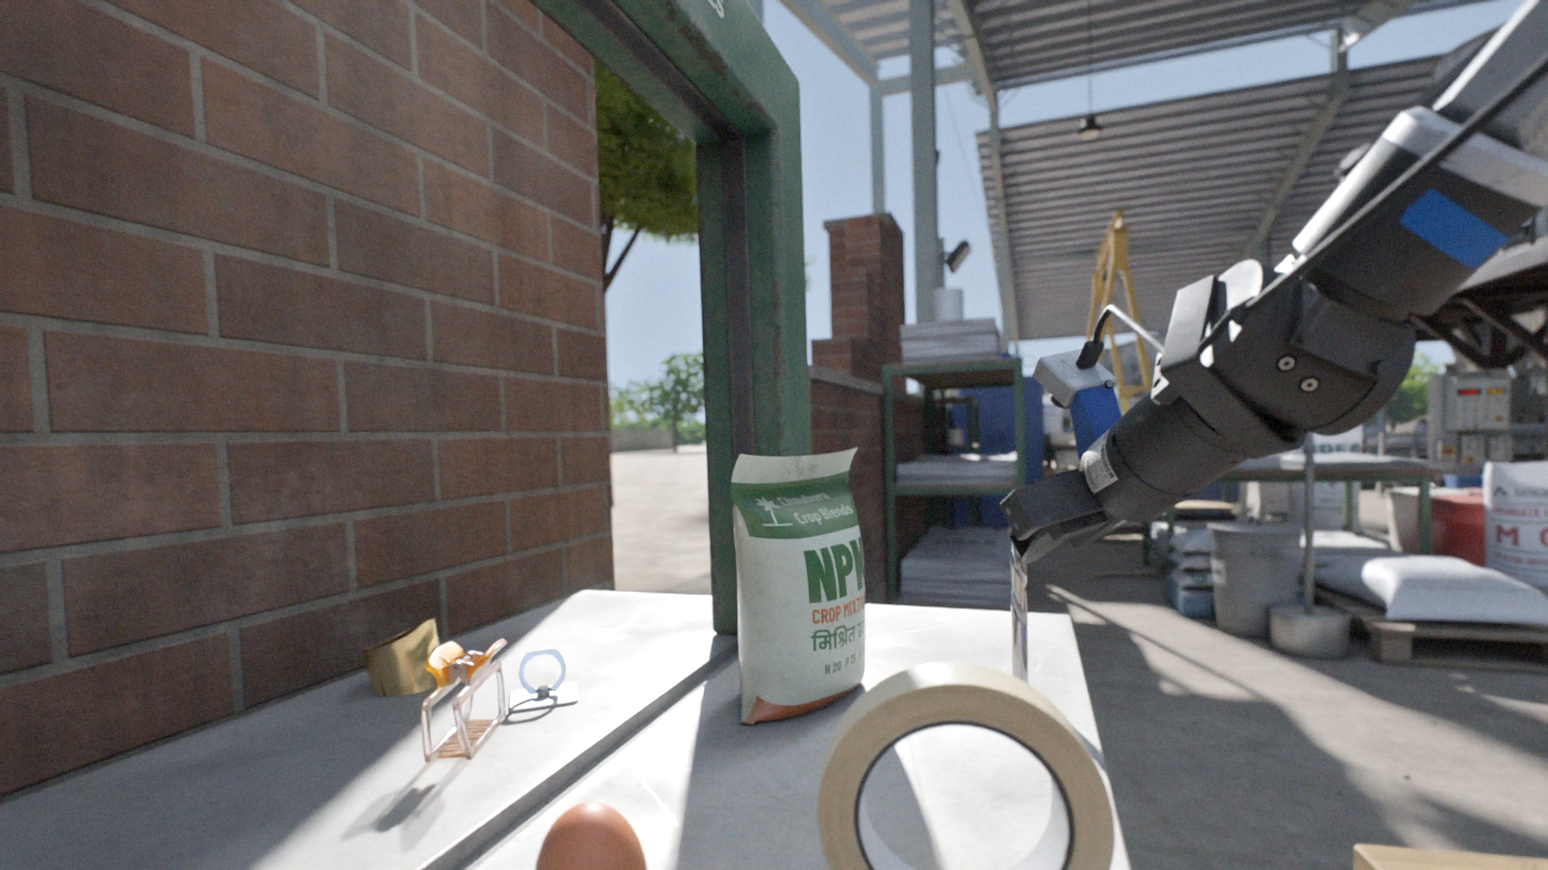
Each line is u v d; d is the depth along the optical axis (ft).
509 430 3.198
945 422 18.598
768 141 2.223
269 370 2.186
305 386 2.294
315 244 2.334
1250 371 0.994
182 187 1.966
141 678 1.859
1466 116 0.812
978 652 2.112
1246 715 7.865
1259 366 0.985
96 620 1.771
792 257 2.346
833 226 17.123
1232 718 7.797
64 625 1.712
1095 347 1.419
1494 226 0.819
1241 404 1.035
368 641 2.500
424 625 1.960
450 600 2.857
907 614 2.581
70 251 1.733
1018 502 1.347
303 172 2.298
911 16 29.323
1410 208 0.841
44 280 1.686
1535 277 21.141
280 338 2.219
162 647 1.905
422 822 1.249
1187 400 1.062
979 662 2.020
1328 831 5.596
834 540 1.722
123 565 1.826
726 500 2.338
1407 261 0.861
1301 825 5.691
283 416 2.225
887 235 16.159
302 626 2.273
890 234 16.527
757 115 2.107
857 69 51.226
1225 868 5.171
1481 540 12.143
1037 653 2.085
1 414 1.612
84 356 1.756
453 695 1.884
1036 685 1.825
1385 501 27.819
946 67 55.349
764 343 2.264
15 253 1.638
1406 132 0.845
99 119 1.791
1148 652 10.160
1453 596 9.365
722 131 2.189
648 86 1.911
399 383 2.639
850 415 9.430
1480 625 9.399
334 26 2.409
